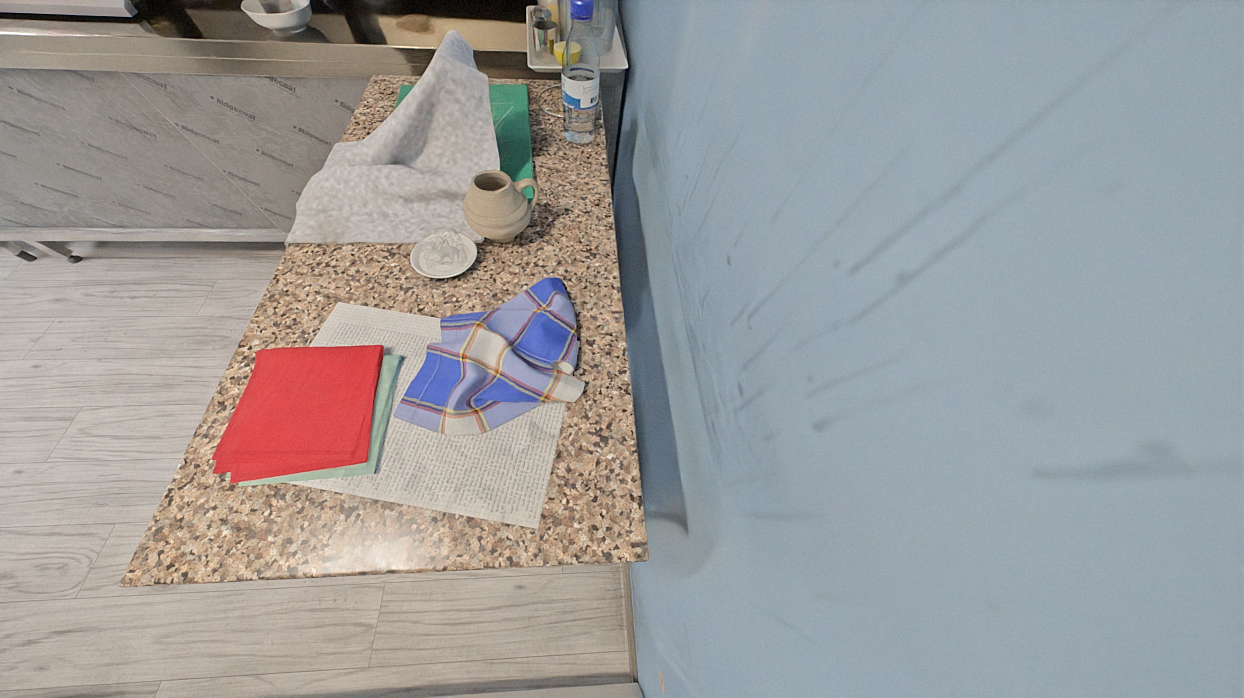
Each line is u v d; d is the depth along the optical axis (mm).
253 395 421
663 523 626
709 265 407
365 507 375
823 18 222
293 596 989
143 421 1200
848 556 208
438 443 410
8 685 879
